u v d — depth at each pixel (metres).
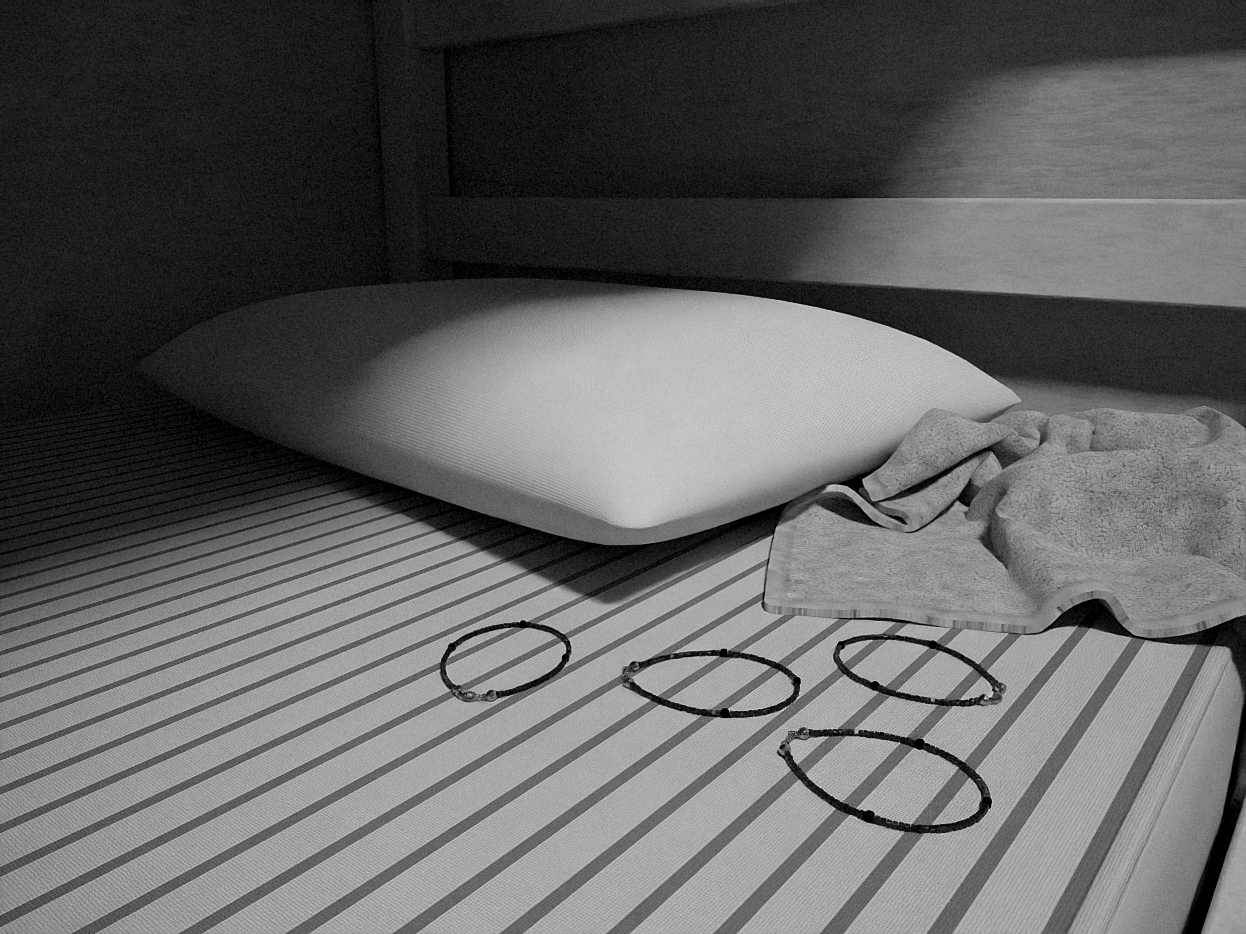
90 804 0.313
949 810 0.311
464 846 0.293
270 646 0.423
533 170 1.135
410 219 1.181
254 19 1.046
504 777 0.328
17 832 0.299
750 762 0.337
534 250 1.086
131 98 0.962
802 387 0.546
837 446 0.546
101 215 0.959
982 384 0.662
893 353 0.624
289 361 0.652
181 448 0.754
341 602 0.469
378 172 1.200
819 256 0.873
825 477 0.556
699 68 0.971
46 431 0.807
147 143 0.981
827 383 0.562
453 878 0.279
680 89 0.990
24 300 0.919
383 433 0.565
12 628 0.440
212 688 0.387
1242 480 0.491
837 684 0.391
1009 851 0.293
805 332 0.601
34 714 0.367
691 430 0.474
